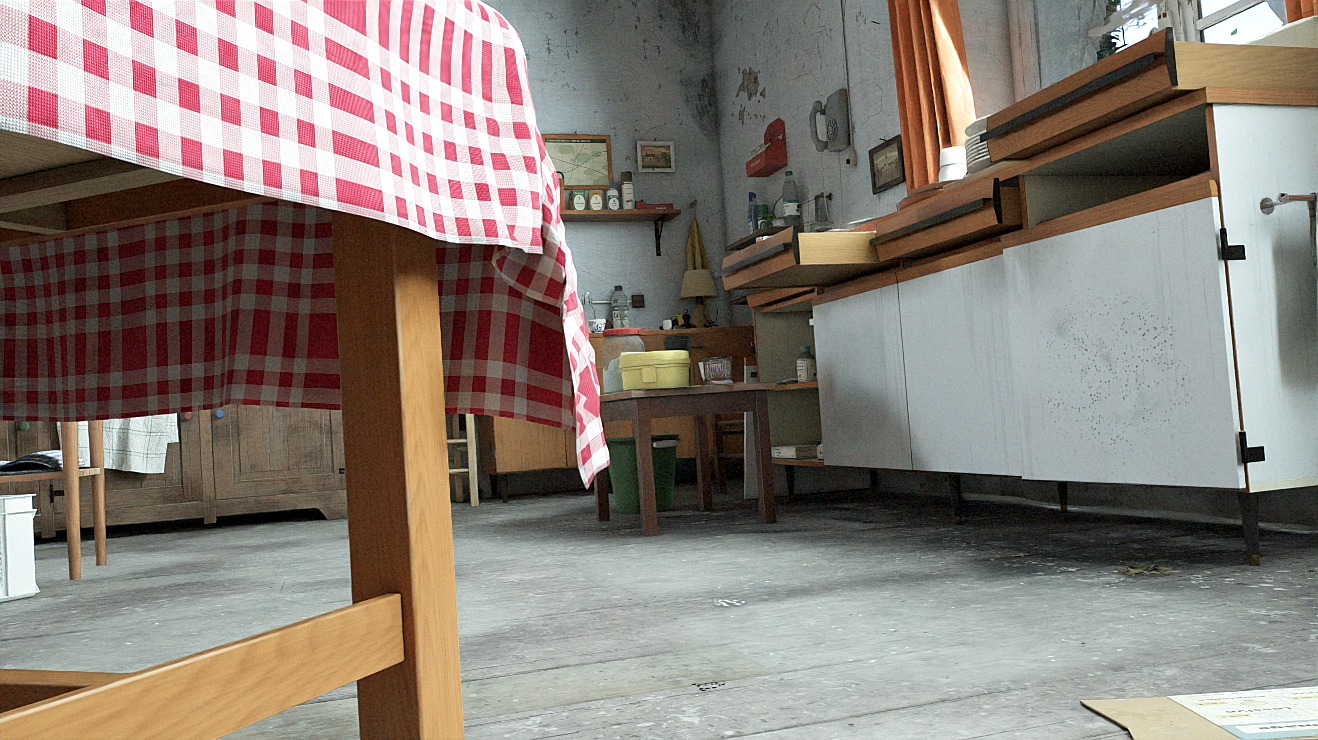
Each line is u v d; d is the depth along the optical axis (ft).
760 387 10.039
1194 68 5.962
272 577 8.636
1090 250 6.741
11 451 13.143
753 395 10.104
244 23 2.276
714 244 17.706
